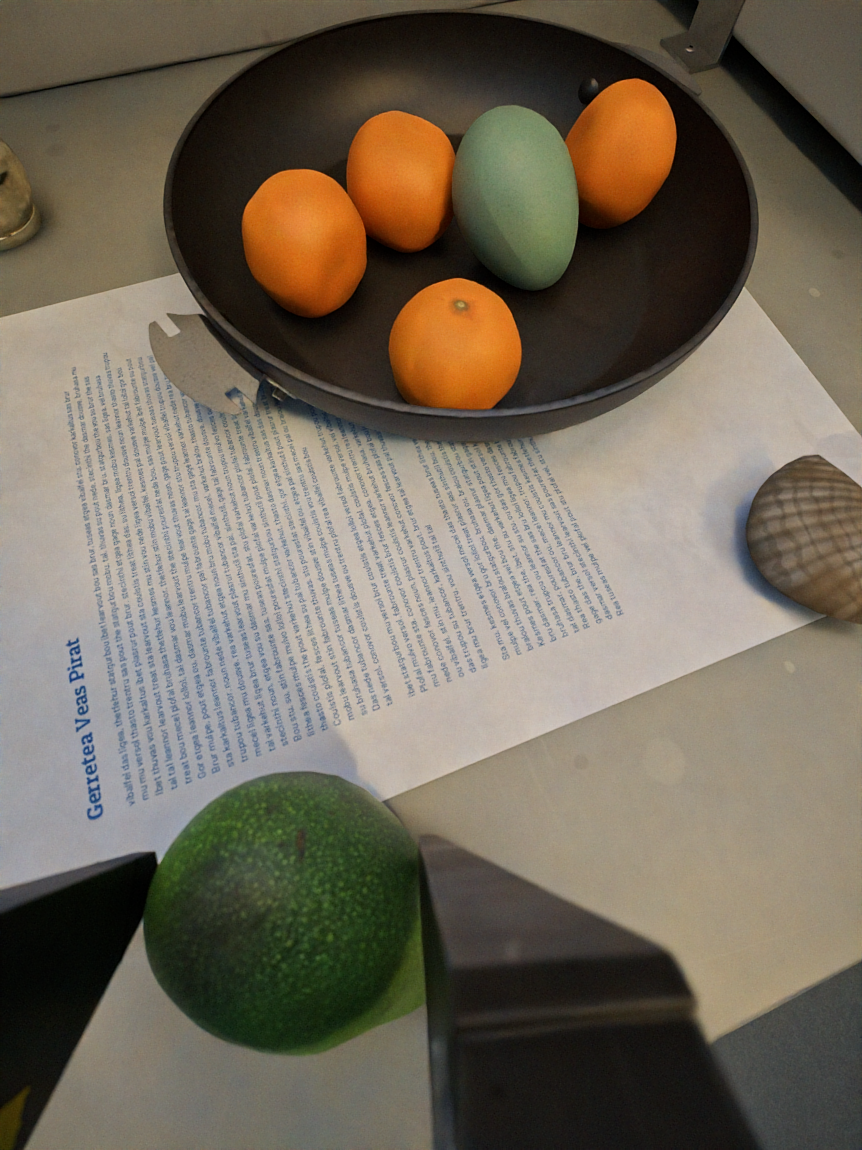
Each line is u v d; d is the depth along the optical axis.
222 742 0.189
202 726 0.190
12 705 0.192
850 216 0.296
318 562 0.214
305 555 0.215
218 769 0.185
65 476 0.226
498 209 0.219
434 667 0.200
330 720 0.192
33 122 0.312
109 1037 0.159
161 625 0.203
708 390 0.249
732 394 0.248
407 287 0.262
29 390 0.242
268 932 0.104
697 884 0.176
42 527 0.217
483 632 0.205
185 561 0.213
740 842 0.181
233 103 0.253
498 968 0.051
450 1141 0.052
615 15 0.365
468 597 0.210
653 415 0.243
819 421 0.244
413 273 0.266
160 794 0.182
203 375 0.198
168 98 0.322
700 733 0.194
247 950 0.103
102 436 0.234
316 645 0.202
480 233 0.231
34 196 0.289
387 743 0.190
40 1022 0.086
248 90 0.257
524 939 0.057
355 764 0.187
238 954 0.103
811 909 0.174
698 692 0.199
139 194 0.291
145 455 0.230
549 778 0.187
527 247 0.228
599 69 0.274
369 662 0.200
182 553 0.214
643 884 0.176
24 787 0.182
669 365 0.192
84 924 0.099
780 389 0.250
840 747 0.193
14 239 0.272
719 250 0.240
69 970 0.094
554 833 0.181
